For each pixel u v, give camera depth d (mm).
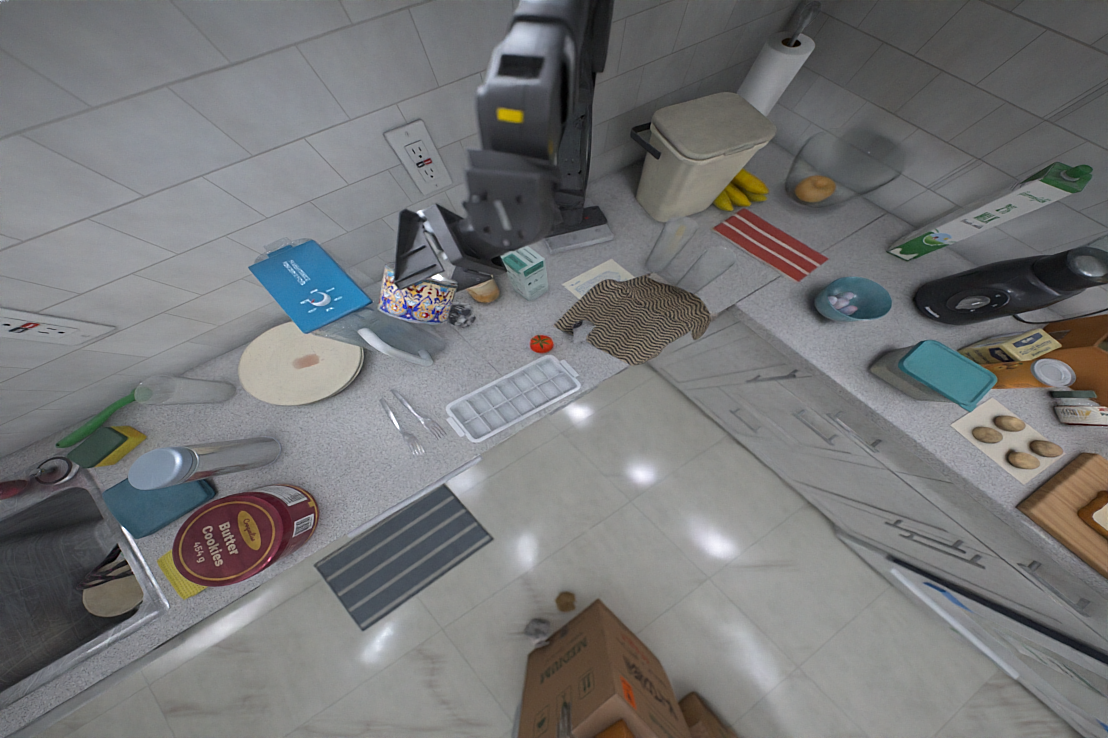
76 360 437
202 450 422
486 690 1131
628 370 1503
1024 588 671
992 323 612
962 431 546
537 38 185
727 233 668
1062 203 514
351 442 534
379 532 1281
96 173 286
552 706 894
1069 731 1109
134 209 323
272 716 1104
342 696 1123
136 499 489
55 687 431
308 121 335
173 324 468
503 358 582
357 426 542
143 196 318
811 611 1212
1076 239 532
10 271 315
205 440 533
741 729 1104
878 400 563
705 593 1227
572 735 793
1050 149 484
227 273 441
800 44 506
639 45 463
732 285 633
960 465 530
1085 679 710
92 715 1101
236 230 395
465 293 623
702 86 619
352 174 410
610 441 1402
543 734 833
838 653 1172
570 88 205
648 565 1255
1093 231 513
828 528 1301
